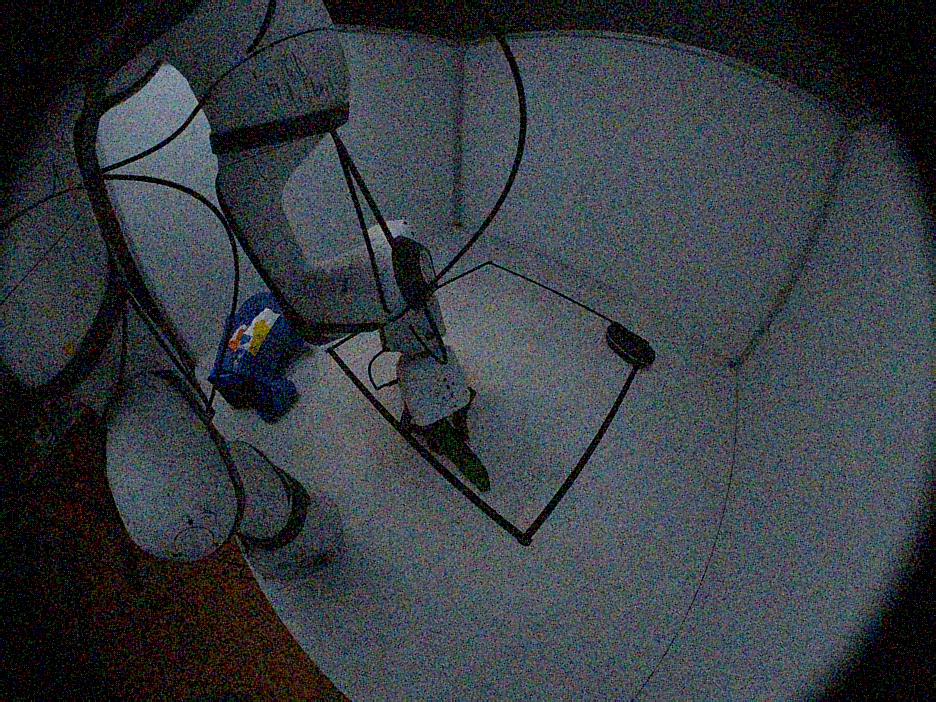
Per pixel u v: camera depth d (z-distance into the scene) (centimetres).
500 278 90.8
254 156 10.7
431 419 41.3
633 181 63.0
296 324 26.8
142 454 7.0
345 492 42.3
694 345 72.2
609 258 85.8
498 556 36.1
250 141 9.3
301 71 7.3
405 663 22.3
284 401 50.8
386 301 26.5
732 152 33.4
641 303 85.6
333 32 6.8
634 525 37.7
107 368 7.6
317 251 83.0
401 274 25.4
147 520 5.6
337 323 27.7
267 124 8.9
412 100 68.8
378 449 48.7
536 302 81.8
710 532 33.0
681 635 19.2
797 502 15.6
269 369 54.0
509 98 69.0
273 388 47.6
